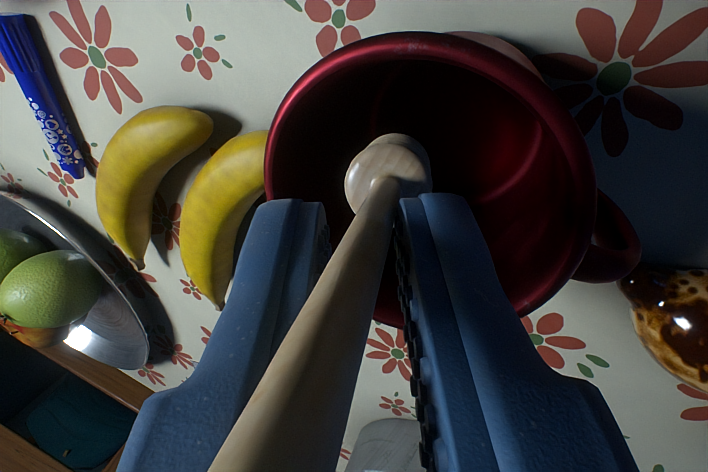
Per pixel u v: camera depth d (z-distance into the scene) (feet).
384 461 0.903
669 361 0.473
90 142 0.846
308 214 0.182
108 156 0.684
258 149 0.555
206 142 0.710
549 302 0.616
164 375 1.502
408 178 0.263
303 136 0.361
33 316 0.997
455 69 0.466
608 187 0.485
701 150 0.426
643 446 0.716
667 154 0.440
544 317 0.637
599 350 0.631
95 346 1.501
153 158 0.650
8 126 0.936
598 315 0.595
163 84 0.671
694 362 0.445
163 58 0.640
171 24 0.597
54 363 3.652
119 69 0.691
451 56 0.238
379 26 0.482
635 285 0.482
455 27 0.450
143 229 0.862
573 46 0.417
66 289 1.021
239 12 0.543
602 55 0.412
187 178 0.788
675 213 0.472
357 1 0.476
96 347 1.499
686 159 0.436
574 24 0.406
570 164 0.247
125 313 1.291
